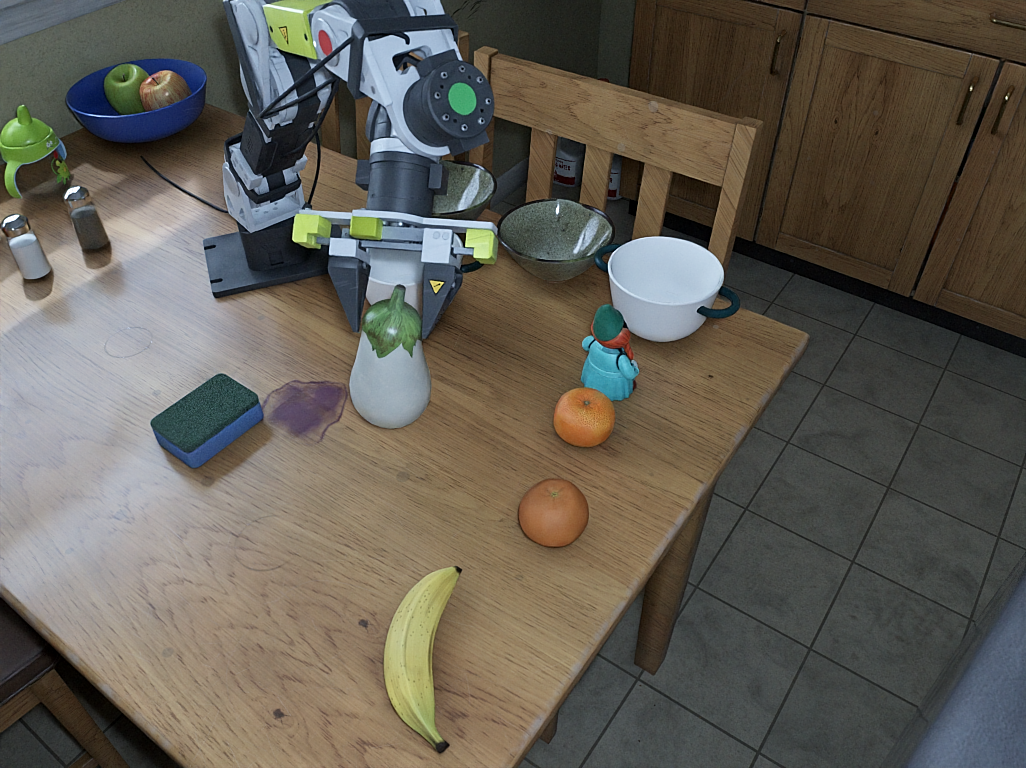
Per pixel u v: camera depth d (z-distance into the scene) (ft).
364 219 2.179
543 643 2.266
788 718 4.598
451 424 2.869
